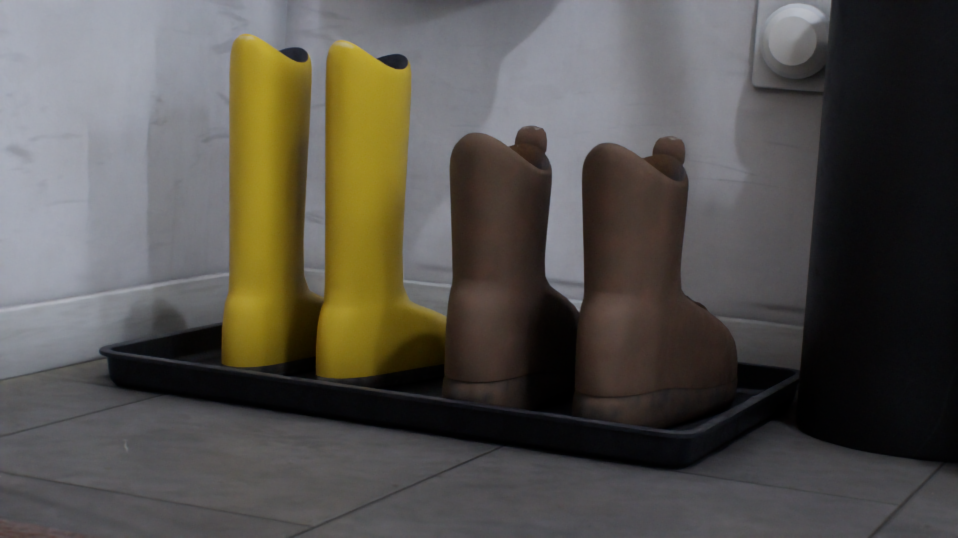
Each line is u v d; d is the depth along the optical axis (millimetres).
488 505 1250
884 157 1483
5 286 1574
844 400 1518
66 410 1466
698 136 1798
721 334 1583
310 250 1968
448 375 1488
